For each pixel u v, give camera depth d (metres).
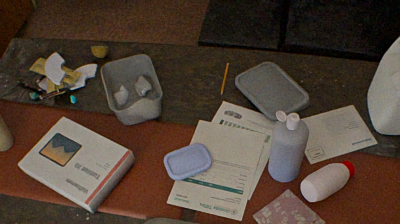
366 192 1.030
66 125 1.046
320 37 1.680
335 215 0.997
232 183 1.030
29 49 1.257
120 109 1.142
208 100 1.163
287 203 1.005
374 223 0.990
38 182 1.024
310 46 1.671
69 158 0.997
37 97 1.131
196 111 1.142
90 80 1.195
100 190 0.958
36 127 1.108
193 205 0.999
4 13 2.112
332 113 1.148
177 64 1.230
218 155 1.069
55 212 0.986
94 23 2.413
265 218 0.984
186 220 0.983
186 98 1.165
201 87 1.186
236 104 1.157
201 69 1.221
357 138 1.108
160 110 1.142
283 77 1.184
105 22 2.418
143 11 2.471
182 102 1.157
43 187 1.017
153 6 2.496
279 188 1.029
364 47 1.662
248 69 1.225
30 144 1.080
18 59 1.237
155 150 1.076
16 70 1.214
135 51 1.253
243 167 1.053
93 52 1.210
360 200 1.019
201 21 2.430
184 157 1.053
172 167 1.039
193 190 1.018
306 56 1.253
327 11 1.759
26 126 1.109
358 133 1.117
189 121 1.125
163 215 0.987
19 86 1.182
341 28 1.707
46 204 0.996
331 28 1.705
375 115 1.100
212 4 1.843
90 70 1.199
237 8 1.822
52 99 1.158
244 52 1.255
